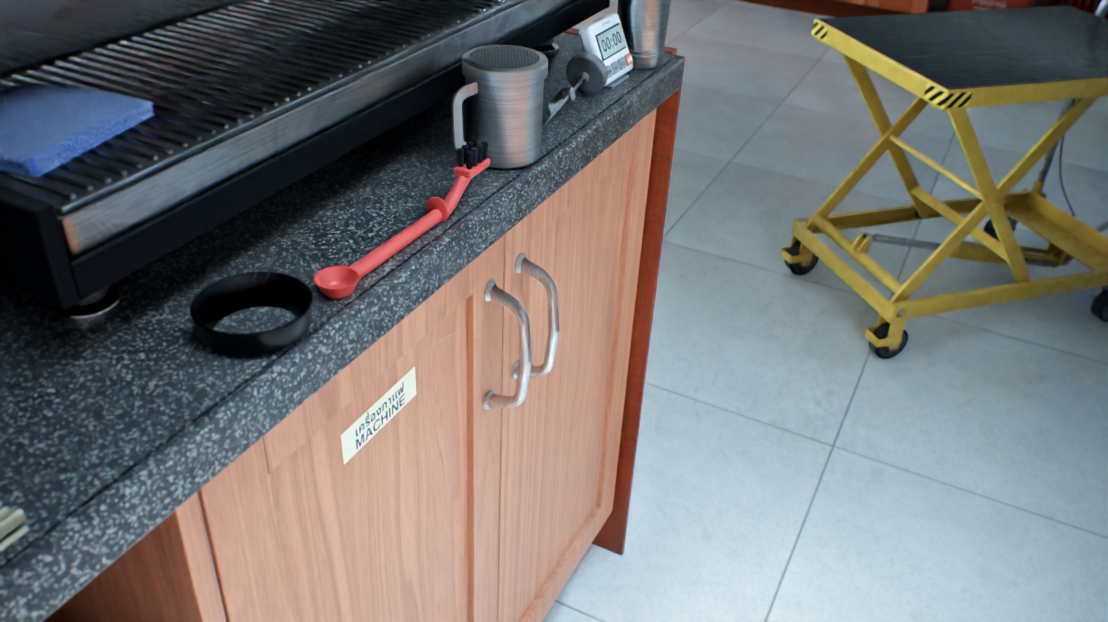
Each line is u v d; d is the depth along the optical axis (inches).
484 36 33.99
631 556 61.98
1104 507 68.03
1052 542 64.87
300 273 26.09
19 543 17.60
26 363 22.14
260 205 29.34
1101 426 75.88
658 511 65.54
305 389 23.50
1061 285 84.24
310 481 27.34
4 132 22.01
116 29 29.50
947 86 67.64
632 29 40.84
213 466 21.11
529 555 47.99
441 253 27.84
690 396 76.59
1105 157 123.29
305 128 26.48
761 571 61.45
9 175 21.22
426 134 34.62
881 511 66.59
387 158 32.70
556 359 43.30
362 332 25.14
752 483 68.37
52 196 23.66
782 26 166.86
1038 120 133.59
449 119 35.94
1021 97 69.50
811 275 93.90
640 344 52.78
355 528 30.59
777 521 65.30
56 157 21.48
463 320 33.40
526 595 49.48
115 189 21.41
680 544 63.07
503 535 42.67
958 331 86.61
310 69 28.10
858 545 63.77
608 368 51.20
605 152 40.54
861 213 93.00
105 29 29.14
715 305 88.36
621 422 55.66
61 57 28.06
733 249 97.62
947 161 119.67
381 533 32.36
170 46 29.03
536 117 31.90
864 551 63.34
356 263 25.80
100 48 29.17
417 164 32.41
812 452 71.55
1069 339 86.40
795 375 79.69
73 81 28.38
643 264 50.11
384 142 33.83
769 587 60.36
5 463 19.34
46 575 17.59
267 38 30.17
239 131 24.45
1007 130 129.74
